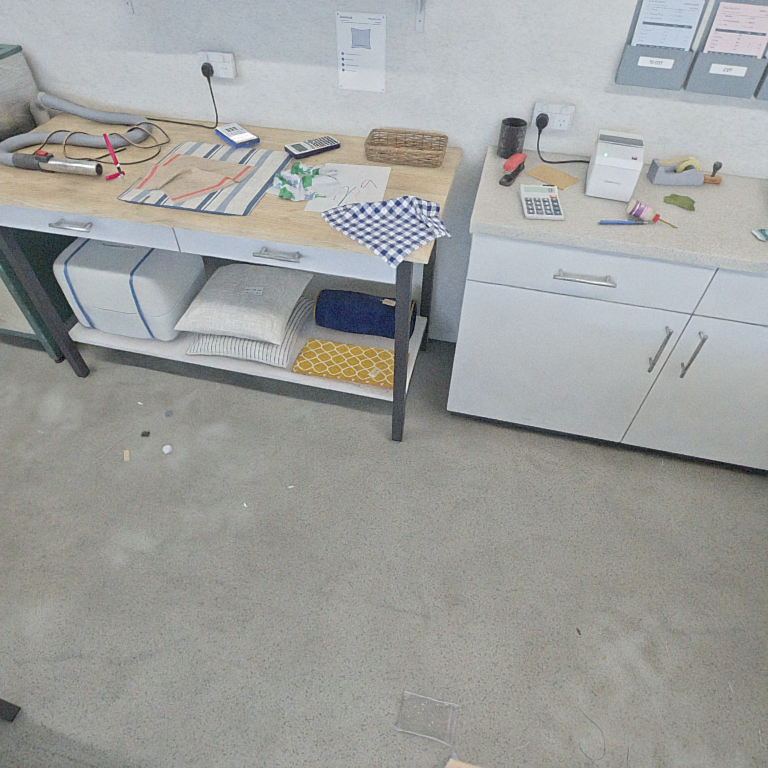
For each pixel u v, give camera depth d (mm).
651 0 1359
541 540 1762
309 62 1683
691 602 1623
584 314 1557
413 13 1517
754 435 1738
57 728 1386
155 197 1530
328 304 2083
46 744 1360
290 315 2084
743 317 1437
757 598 1629
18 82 1837
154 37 1736
